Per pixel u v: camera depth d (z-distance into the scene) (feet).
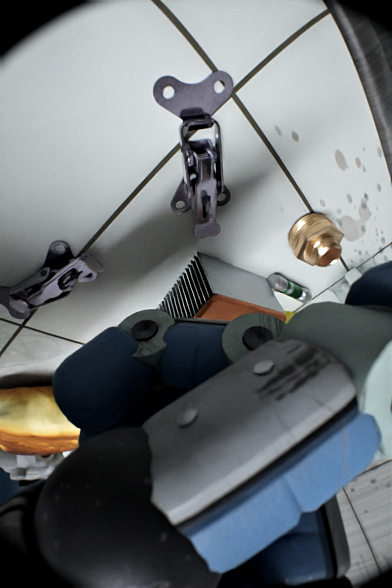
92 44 0.311
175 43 0.339
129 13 0.296
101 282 0.611
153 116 0.403
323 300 0.946
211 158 0.421
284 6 0.329
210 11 0.318
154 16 0.307
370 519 1.331
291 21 0.348
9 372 0.744
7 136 0.357
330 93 0.445
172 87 0.379
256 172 0.524
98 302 0.652
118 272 0.604
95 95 0.359
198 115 0.414
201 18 0.323
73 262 0.510
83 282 0.596
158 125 0.415
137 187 0.479
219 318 0.583
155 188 0.490
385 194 0.661
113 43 0.318
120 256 0.575
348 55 0.401
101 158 0.425
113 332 0.169
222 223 0.589
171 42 0.337
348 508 1.420
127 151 0.430
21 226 0.463
